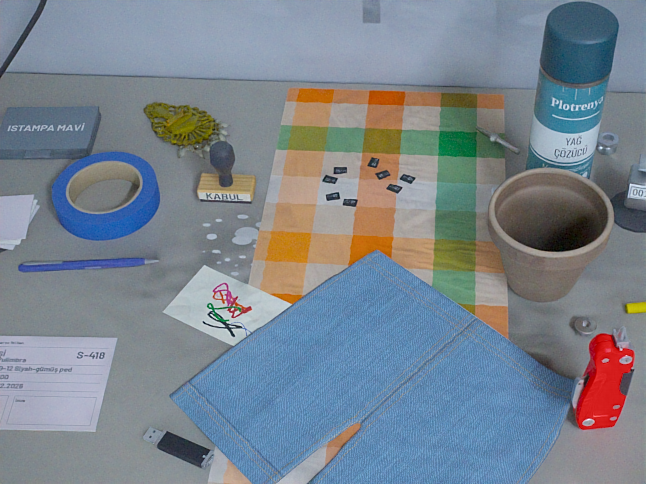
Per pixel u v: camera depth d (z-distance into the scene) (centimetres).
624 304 100.2
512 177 98.5
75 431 93.1
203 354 98.3
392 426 91.4
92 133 119.0
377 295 101.8
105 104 124.6
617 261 103.9
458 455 89.2
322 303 101.4
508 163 114.4
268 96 124.3
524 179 99.1
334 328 99.2
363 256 105.8
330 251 106.5
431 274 103.7
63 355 98.9
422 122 119.6
